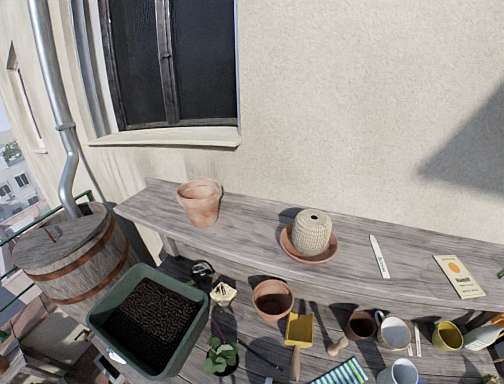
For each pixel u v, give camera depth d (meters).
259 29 0.278
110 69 0.703
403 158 0.301
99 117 0.741
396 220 0.369
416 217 0.343
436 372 0.293
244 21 0.277
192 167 0.527
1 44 0.727
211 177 0.519
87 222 0.611
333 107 0.312
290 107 0.344
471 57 0.157
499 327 0.240
